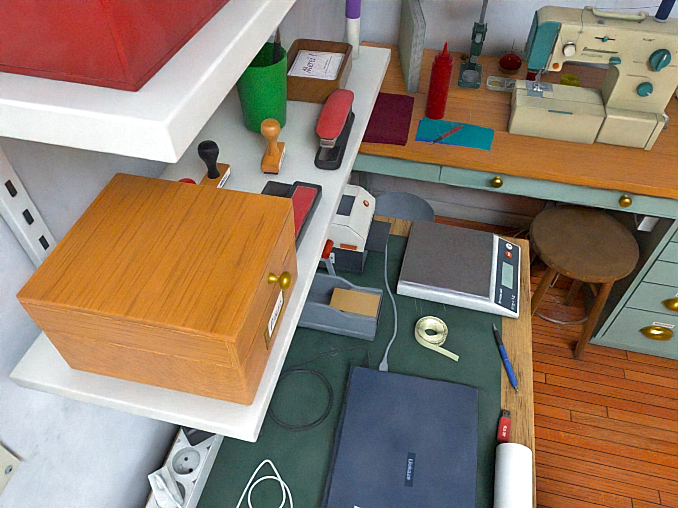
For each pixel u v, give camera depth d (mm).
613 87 1277
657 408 1648
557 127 1340
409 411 813
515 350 919
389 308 980
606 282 1445
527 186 1356
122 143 209
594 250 1478
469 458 764
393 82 1567
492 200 2151
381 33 1745
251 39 266
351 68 810
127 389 436
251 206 440
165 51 227
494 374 886
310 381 873
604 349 1798
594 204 1351
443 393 835
